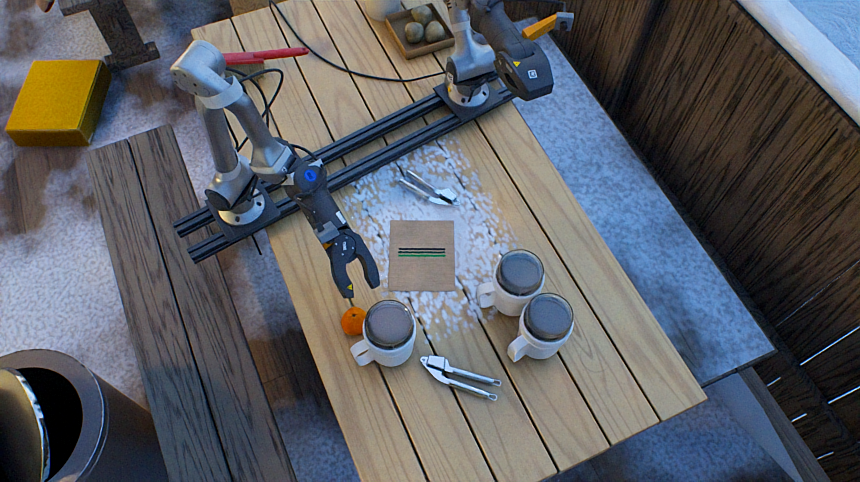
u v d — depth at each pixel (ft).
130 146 6.540
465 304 4.581
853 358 5.393
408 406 4.217
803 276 5.599
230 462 4.969
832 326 5.488
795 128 5.104
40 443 4.152
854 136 4.437
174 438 5.049
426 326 4.492
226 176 4.302
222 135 3.943
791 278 5.747
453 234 4.852
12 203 7.837
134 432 5.001
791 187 5.372
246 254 7.546
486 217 4.941
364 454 4.061
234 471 4.936
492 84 5.612
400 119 5.274
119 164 6.336
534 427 4.220
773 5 4.814
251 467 4.954
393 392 4.261
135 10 9.543
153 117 8.535
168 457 4.976
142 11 9.534
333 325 4.485
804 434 6.334
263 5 8.849
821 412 5.849
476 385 4.294
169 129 6.561
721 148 5.998
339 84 5.581
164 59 9.054
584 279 4.695
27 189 7.941
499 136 5.330
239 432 5.083
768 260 5.955
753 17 4.928
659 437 6.586
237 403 5.196
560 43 8.029
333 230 3.620
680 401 4.262
